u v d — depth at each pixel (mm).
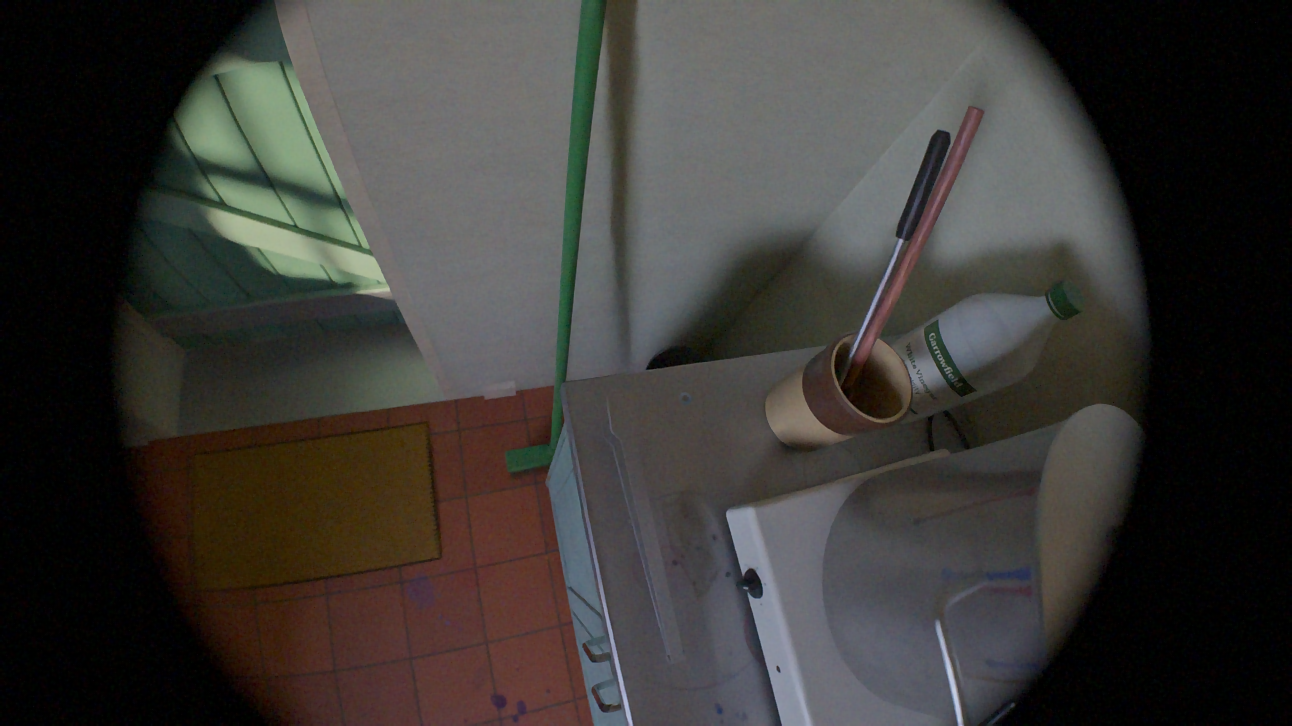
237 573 1044
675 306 1107
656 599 451
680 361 1349
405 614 1120
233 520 1092
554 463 965
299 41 363
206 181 738
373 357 1359
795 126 627
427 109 477
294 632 1035
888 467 491
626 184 670
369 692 1024
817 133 648
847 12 464
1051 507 225
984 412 616
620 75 496
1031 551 223
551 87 491
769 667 426
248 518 1104
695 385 559
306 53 377
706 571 474
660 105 548
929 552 297
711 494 509
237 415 1199
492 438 1352
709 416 546
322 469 1201
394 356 1375
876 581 337
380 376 1341
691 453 523
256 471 1155
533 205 667
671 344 1350
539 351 1177
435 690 1064
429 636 1112
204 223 803
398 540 1179
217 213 794
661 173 664
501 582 1205
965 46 525
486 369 1210
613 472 495
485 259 762
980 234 587
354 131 475
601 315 1061
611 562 458
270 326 1238
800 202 809
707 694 425
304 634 1040
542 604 1205
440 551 1196
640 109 547
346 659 1043
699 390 557
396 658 1073
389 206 597
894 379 474
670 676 426
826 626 405
